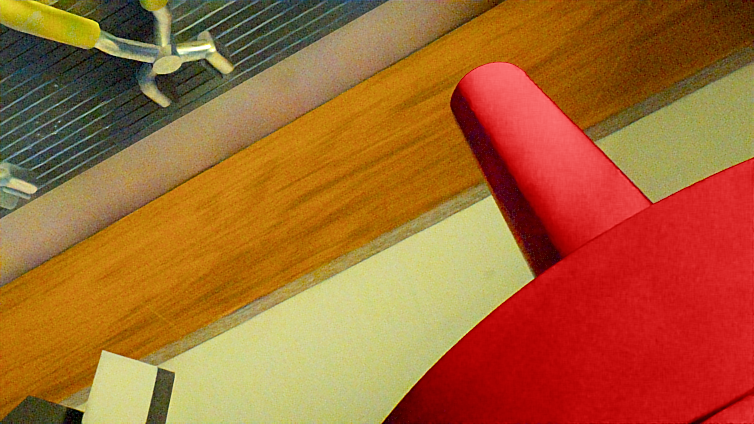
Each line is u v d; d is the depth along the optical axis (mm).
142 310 590
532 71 527
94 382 105
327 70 559
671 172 499
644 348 89
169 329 577
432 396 102
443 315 528
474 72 198
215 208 589
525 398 94
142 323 587
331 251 547
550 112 184
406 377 527
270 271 560
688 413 83
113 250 613
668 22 503
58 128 537
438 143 538
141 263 601
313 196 562
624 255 97
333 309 557
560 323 96
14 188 542
